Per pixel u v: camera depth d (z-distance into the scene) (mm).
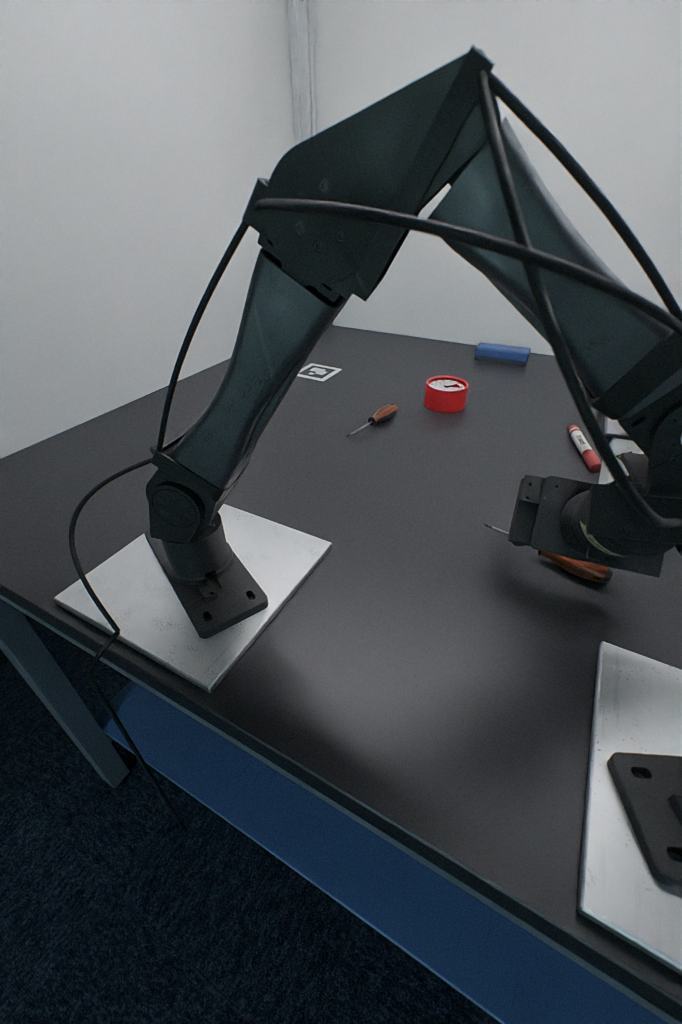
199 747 986
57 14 623
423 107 202
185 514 398
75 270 734
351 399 900
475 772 335
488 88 183
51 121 650
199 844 1039
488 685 392
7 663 1431
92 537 557
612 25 789
